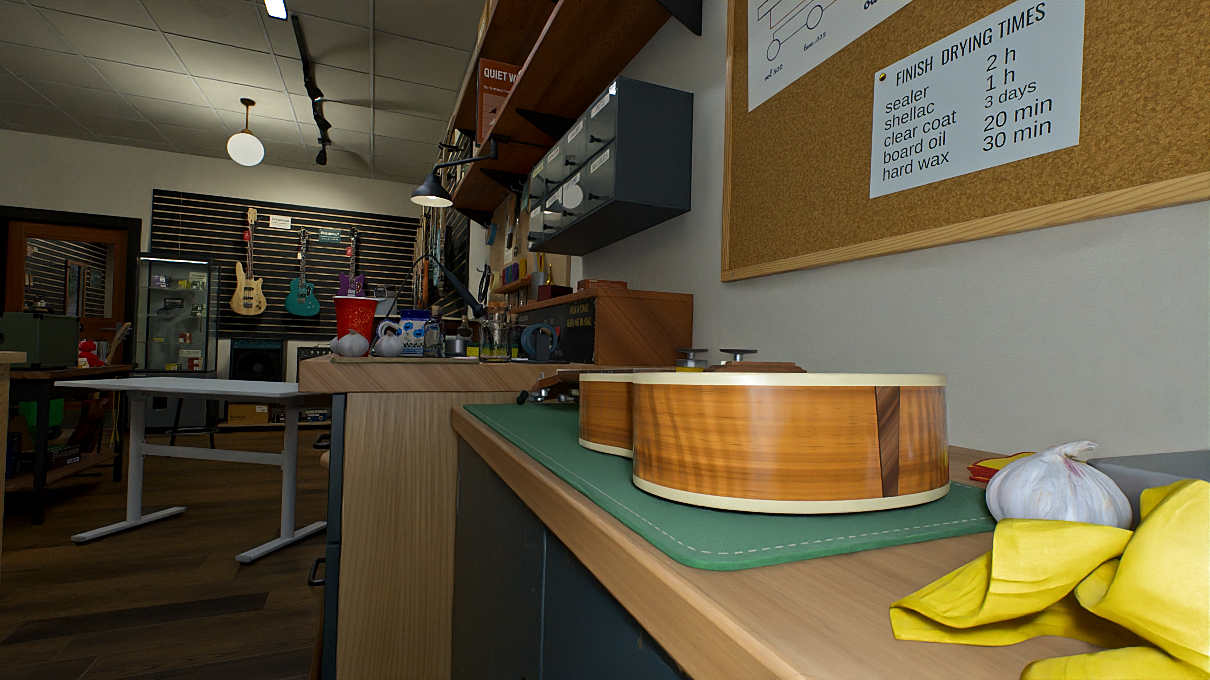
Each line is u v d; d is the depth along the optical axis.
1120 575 0.125
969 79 0.546
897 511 0.297
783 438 0.267
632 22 1.167
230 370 5.636
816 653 0.161
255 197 6.084
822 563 0.230
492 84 1.965
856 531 0.261
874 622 0.180
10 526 2.705
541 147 1.908
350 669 0.799
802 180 0.758
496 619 0.528
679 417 0.286
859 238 0.665
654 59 1.211
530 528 0.428
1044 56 0.484
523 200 2.017
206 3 3.219
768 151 0.826
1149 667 0.123
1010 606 0.143
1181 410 0.405
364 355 1.027
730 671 0.174
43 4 3.273
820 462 0.267
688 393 0.284
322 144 5.290
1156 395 0.418
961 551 0.250
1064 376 0.474
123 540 2.562
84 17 3.389
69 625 1.799
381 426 0.816
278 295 6.149
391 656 0.820
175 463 4.163
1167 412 0.412
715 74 0.986
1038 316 0.494
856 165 0.673
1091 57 0.453
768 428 0.268
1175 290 0.410
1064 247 0.477
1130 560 0.125
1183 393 0.404
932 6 0.586
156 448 2.705
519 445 0.470
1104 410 0.447
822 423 0.269
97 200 5.555
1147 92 0.419
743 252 0.874
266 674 1.565
